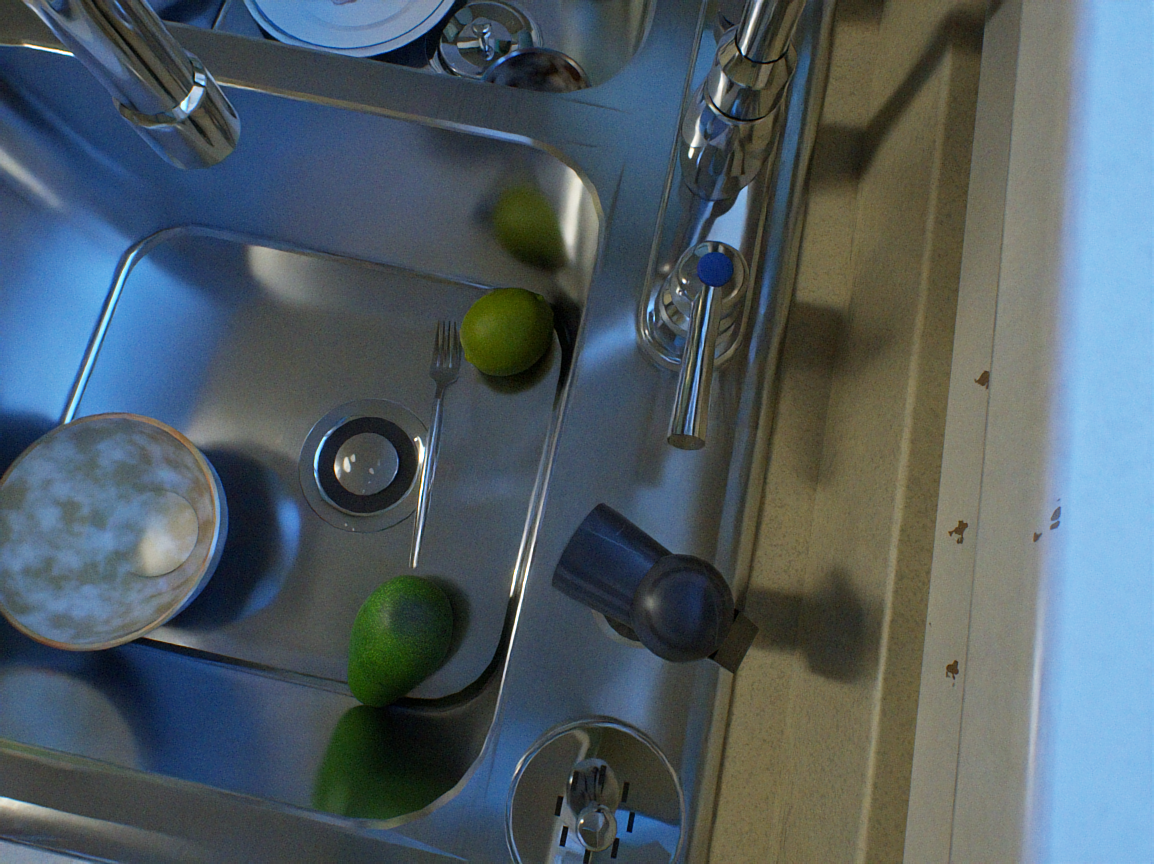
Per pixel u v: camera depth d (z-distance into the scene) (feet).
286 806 0.999
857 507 0.920
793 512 1.098
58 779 0.997
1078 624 0.384
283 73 1.250
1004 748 0.389
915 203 0.939
